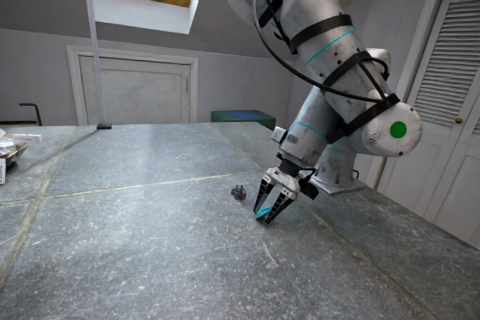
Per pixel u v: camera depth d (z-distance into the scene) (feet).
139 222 1.817
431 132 5.313
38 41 5.502
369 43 6.274
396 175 6.077
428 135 5.370
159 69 6.883
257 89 8.584
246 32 6.879
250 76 8.269
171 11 6.086
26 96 5.762
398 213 2.317
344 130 1.658
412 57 5.378
